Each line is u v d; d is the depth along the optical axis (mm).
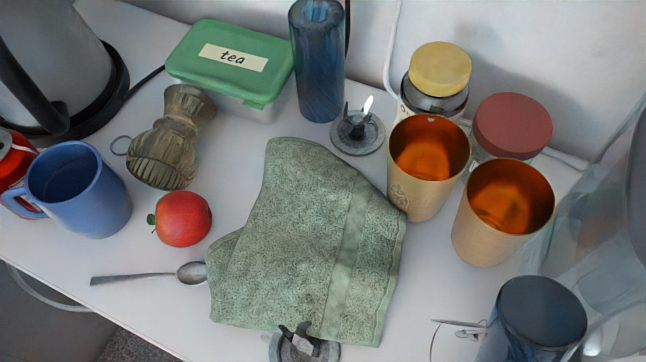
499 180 461
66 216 460
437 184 426
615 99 499
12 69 436
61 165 501
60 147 481
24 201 499
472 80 568
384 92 623
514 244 415
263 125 601
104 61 596
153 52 673
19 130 585
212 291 469
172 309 486
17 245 528
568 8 441
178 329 476
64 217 462
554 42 477
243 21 671
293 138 566
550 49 485
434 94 442
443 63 444
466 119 597
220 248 493
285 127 599
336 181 514
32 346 1024
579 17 443
